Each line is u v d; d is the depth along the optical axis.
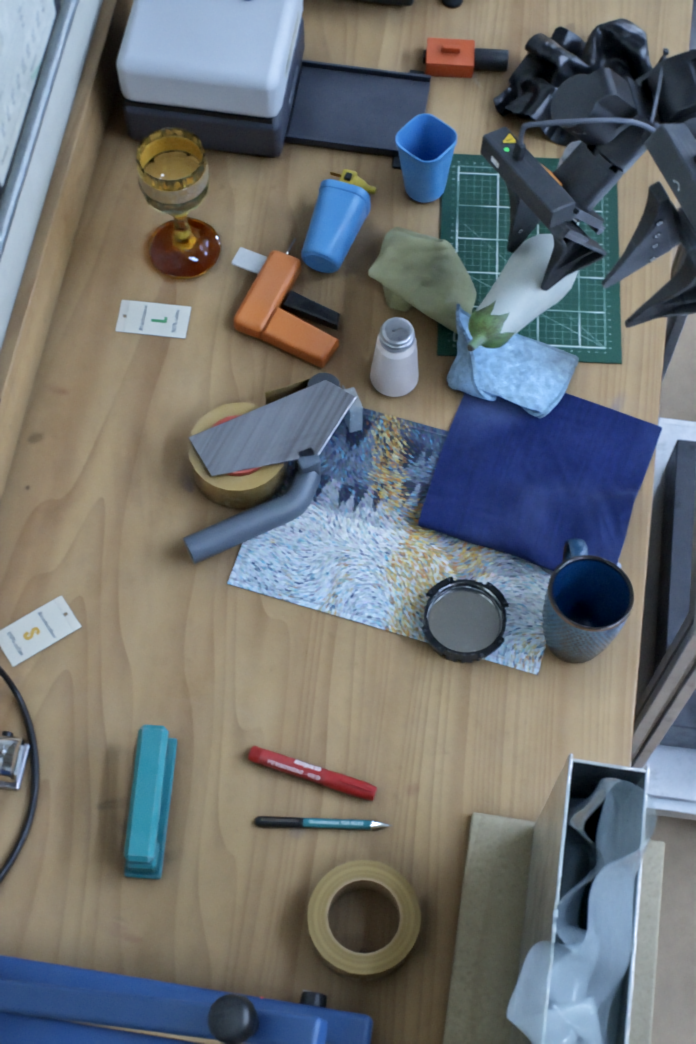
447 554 1.752
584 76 1.569
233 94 1.877
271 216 1.949
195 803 1.631
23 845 1.612
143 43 1.874
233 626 1.716
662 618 2.466
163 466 1.799
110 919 1.580
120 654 1.701
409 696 1.682
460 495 1.774
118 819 1.624
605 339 1.872
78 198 1.922
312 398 1.769
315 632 1.713
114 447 1.810
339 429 1.819
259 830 1.619
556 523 1.760
